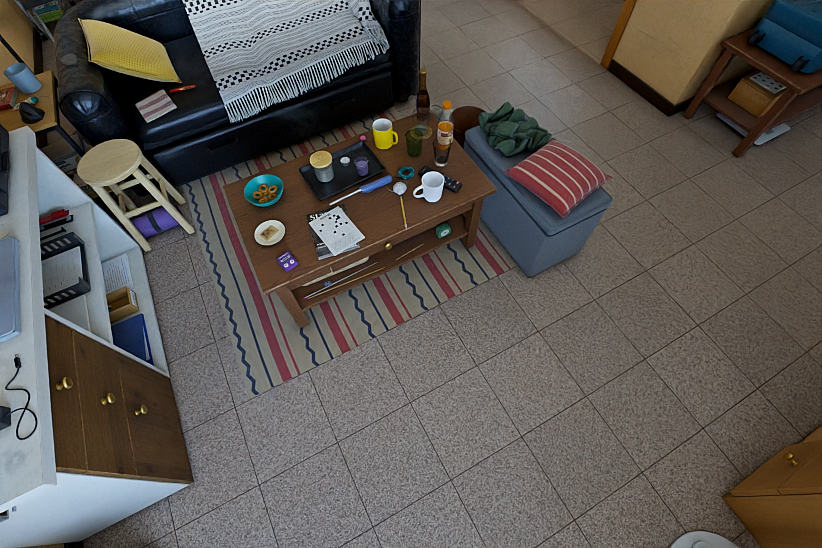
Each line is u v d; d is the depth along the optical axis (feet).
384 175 5.288
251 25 7.140
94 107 5.345
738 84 7.050
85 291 4.638
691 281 5.957
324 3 7.430
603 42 9.090
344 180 5.243
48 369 3.249
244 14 7.098
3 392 2.910
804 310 5.675
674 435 4.892
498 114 5.671
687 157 7.230
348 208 5.023
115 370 4.184
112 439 3.631
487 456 4.834
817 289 5.837
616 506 4.531
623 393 5.165
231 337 5.669
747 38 6.528
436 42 9.213
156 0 6.638
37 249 3.657
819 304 5.715
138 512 4.603
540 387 5.232
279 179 5.063
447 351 5.508
